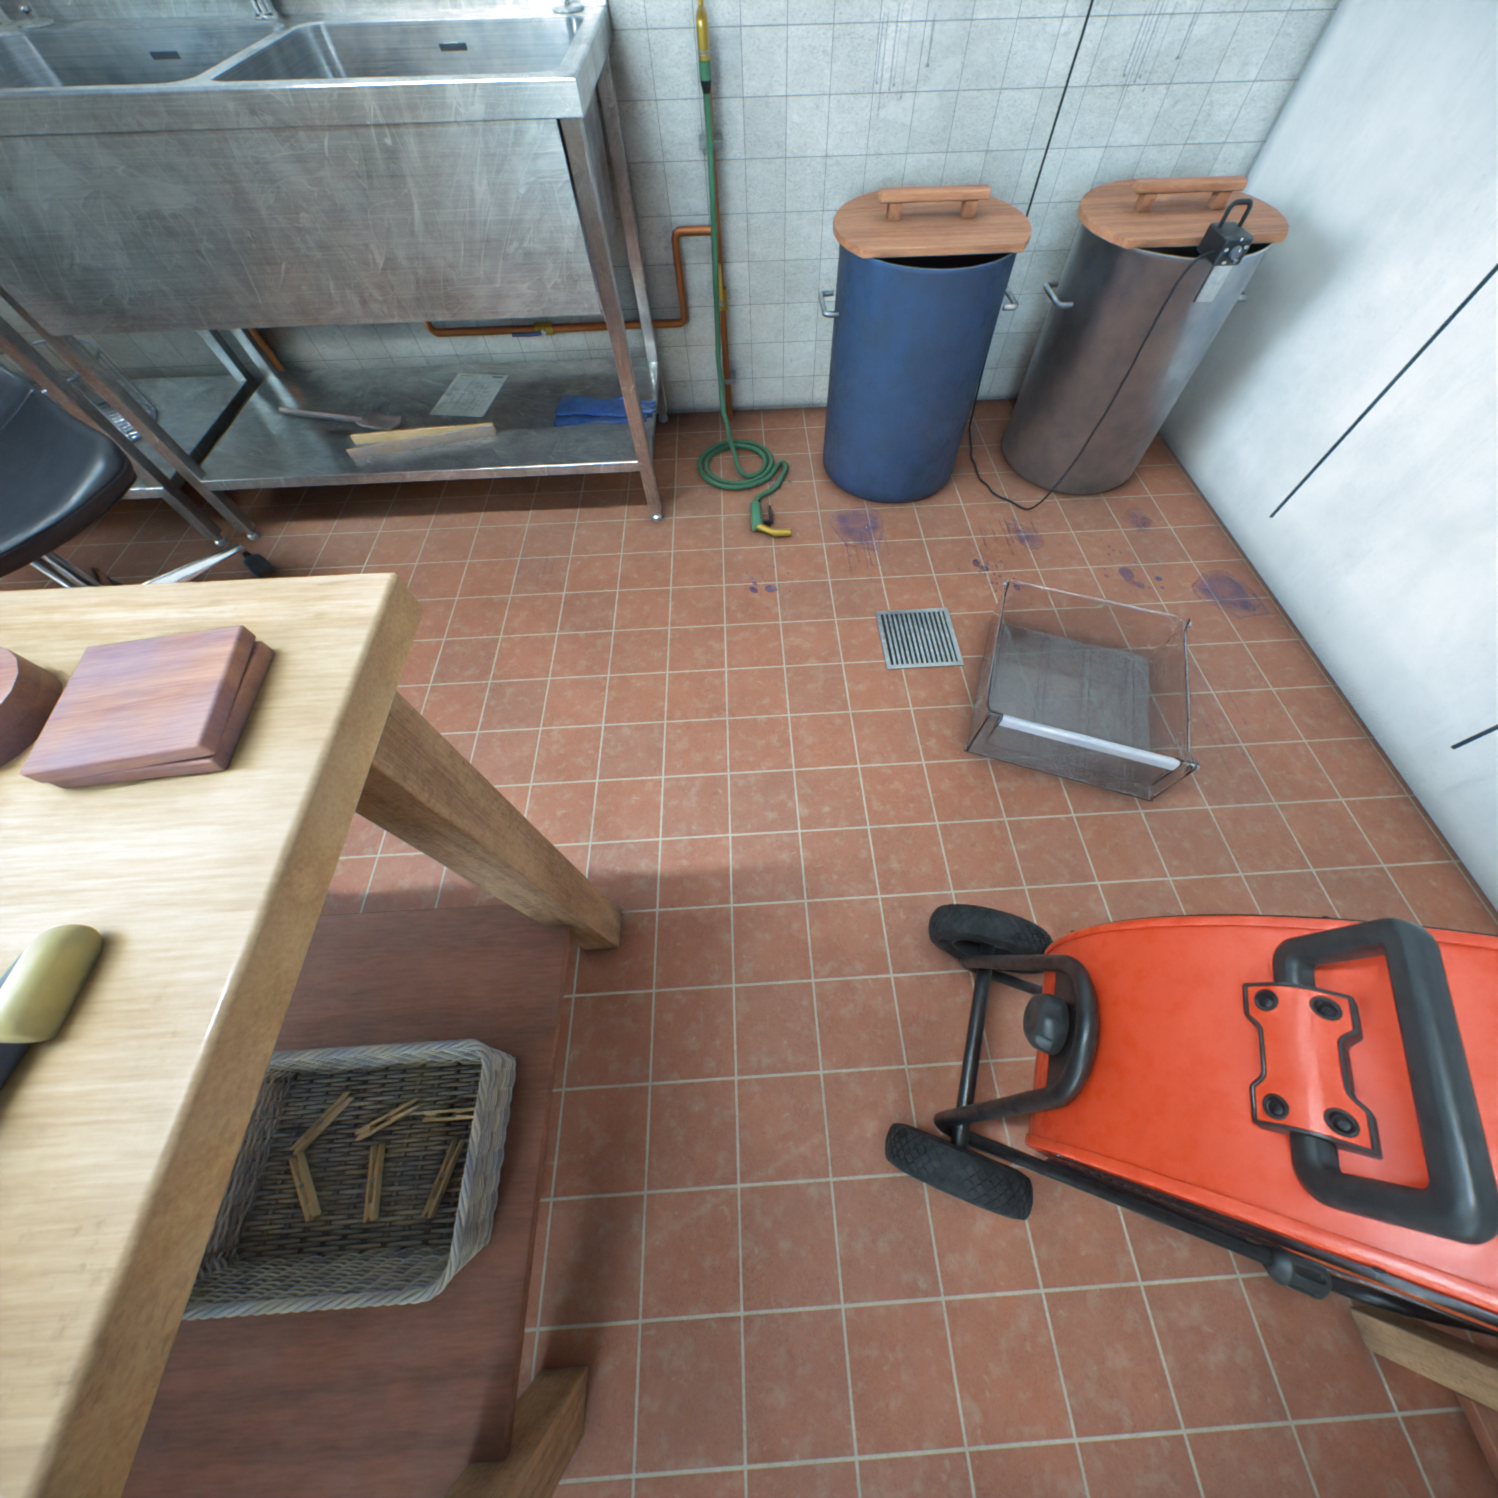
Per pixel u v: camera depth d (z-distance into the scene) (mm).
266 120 955
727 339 1785
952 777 1270
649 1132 940
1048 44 1327
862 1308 829
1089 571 1595
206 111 942
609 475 1841
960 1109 767
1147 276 1294
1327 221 1352
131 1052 248
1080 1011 554
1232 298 1341
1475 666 1121
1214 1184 427
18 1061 245
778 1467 751
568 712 1370
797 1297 836
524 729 1346
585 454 1568
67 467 1075
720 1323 822
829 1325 820
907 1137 803
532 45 1221
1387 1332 772
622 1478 748
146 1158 229
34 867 291
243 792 312
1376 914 1108
